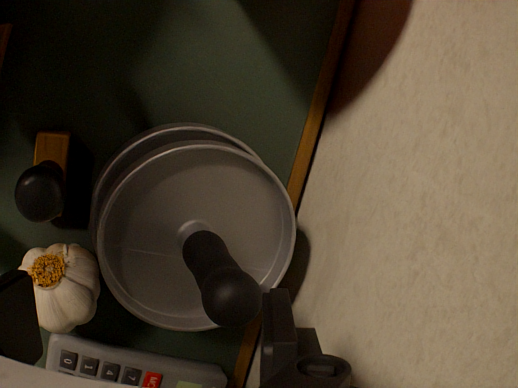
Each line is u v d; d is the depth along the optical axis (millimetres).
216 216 259
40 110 243
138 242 246
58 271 236
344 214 290
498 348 165
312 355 87
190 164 244
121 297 239
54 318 229
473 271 187
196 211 254
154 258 252
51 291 230
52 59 236
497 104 186
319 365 84
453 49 217
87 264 254
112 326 306
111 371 297
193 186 248
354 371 251
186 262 228
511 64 179
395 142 253
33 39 225
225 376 336
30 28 222
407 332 219
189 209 252
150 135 256
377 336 239
